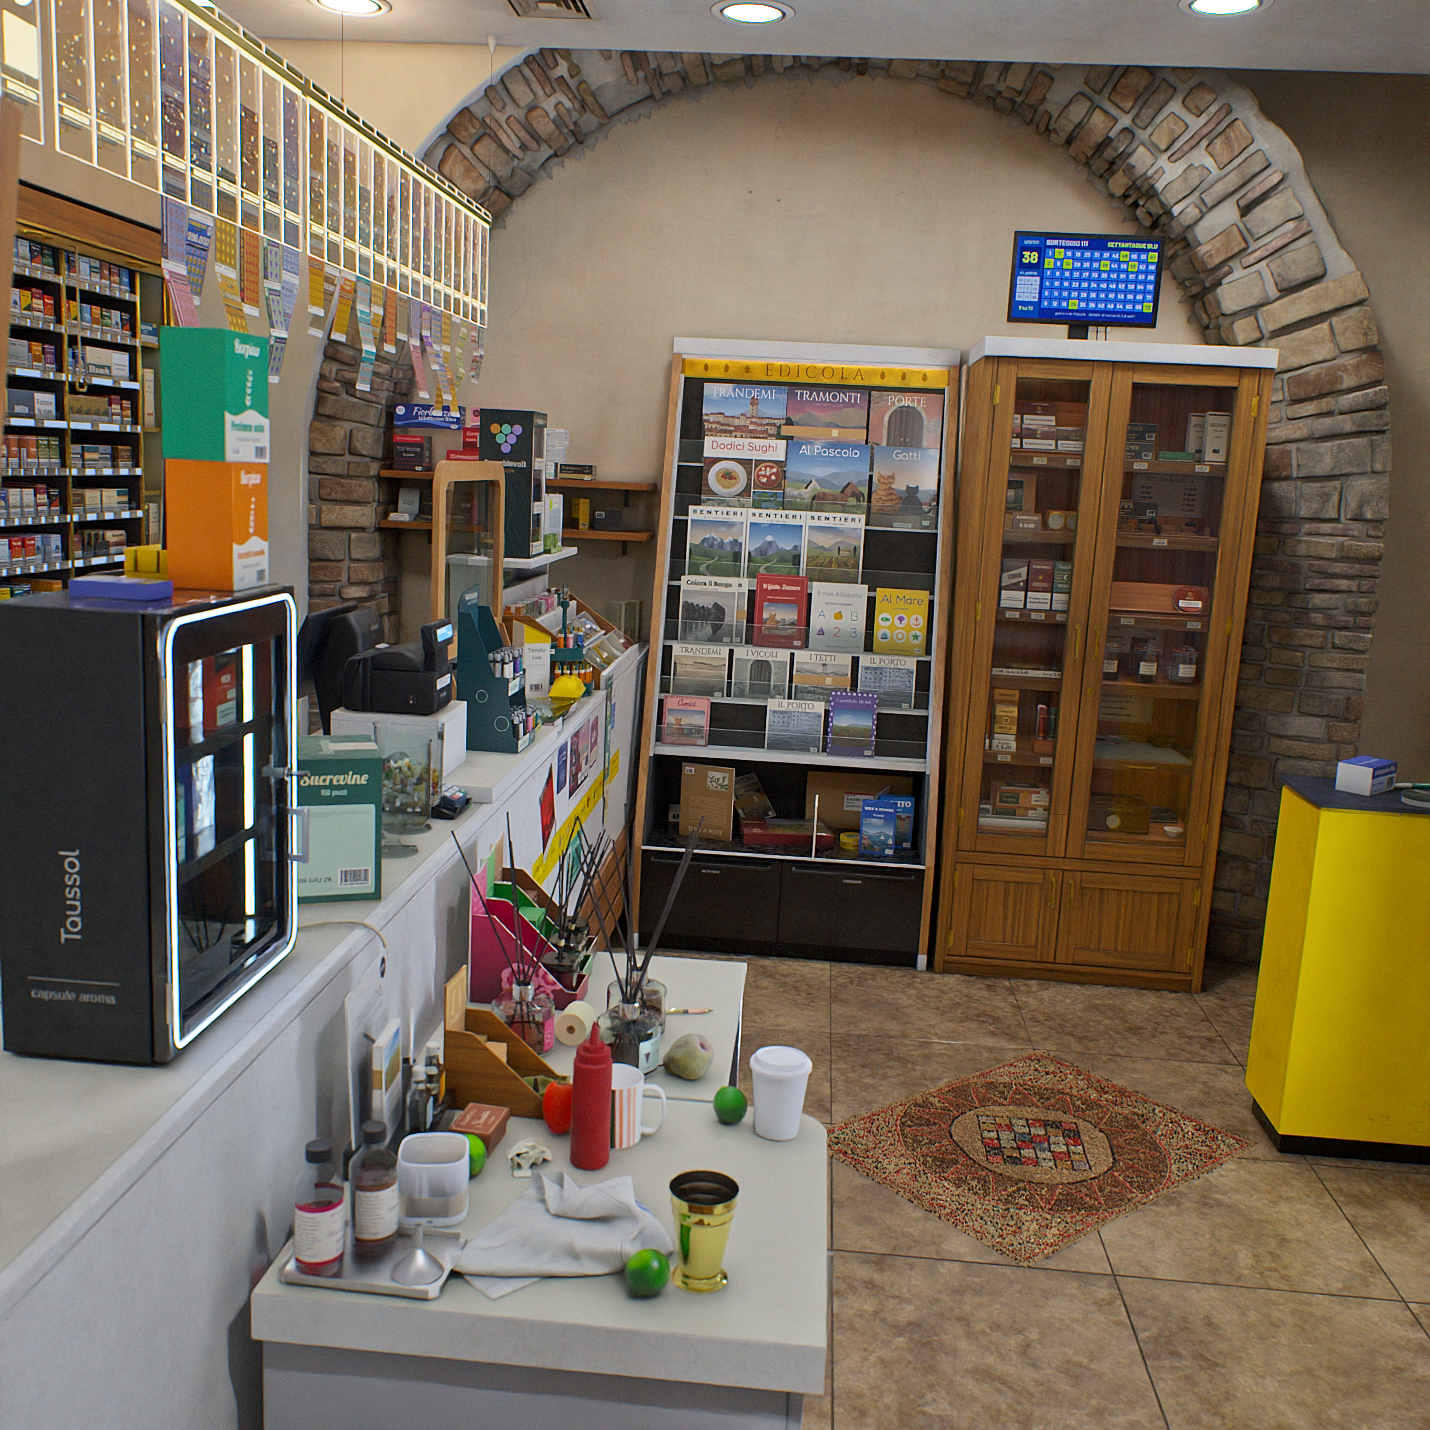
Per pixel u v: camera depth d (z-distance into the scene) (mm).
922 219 5258
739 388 5257
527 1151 1953
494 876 2682
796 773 5503
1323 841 3566
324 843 2191
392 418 5385
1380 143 5083
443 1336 1616
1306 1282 3129
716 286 5361
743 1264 1737
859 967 4970
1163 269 5216
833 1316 2915
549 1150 1997
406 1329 1619
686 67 4950
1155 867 4812
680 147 5283
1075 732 4752
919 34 4400
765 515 5175
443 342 4301
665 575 5131
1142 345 4502
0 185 1076
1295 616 4968
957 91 5118
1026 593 4762
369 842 2215
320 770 2168
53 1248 1254
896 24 4313
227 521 1739
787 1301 1664
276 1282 1650
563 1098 2021
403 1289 1630
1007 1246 3211
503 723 3218
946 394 5171
